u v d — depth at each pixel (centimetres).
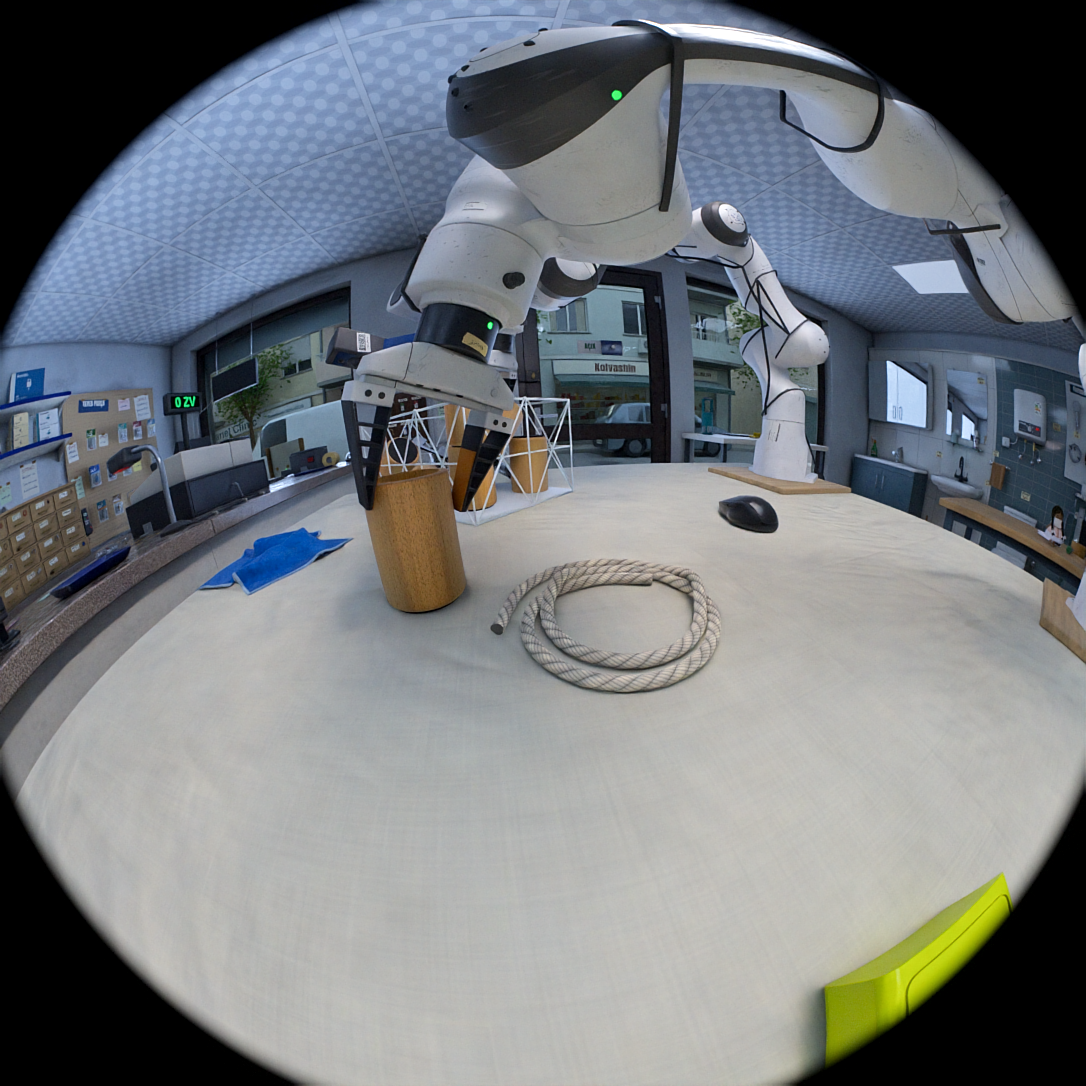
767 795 9.4
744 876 6.6
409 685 17.5
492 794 11.3
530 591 27.5
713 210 34.4
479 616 24.3
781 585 24.8
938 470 164.4
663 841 8.7
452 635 22.2
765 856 7.0
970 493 116.7
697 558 31.3
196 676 15.7
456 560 25.5
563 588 26.2
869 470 227.9
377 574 32.4
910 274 73.2
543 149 6.9
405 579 23.2
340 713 15.1
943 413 141.5
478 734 14.4
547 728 14.6
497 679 18.0
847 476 261.8
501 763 12.8
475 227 13.5
